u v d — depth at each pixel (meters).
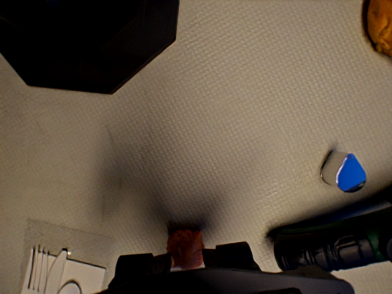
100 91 0.232
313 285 0.103
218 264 0.149
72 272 0.260
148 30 0.224
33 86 0.238
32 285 0.261
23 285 0.260
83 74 0.231
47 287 0.260
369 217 0.195
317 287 0.102
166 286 0.100
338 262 0.191
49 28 0.178
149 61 0.234
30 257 0.257
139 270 0.138
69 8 0.165
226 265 0.135
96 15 0.187
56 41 0.208
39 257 0.260
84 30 0.192
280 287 0.102
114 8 0.194
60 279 0.258
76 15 0.173
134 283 0.100
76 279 0.260
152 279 0.101
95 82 0.231
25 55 0.232
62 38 0.197
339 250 0.189
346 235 0.191
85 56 0.229
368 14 0.215
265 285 0.102
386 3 0.198
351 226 0.196
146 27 0.224
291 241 0.212
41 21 0.168
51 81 0.233
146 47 0.226
